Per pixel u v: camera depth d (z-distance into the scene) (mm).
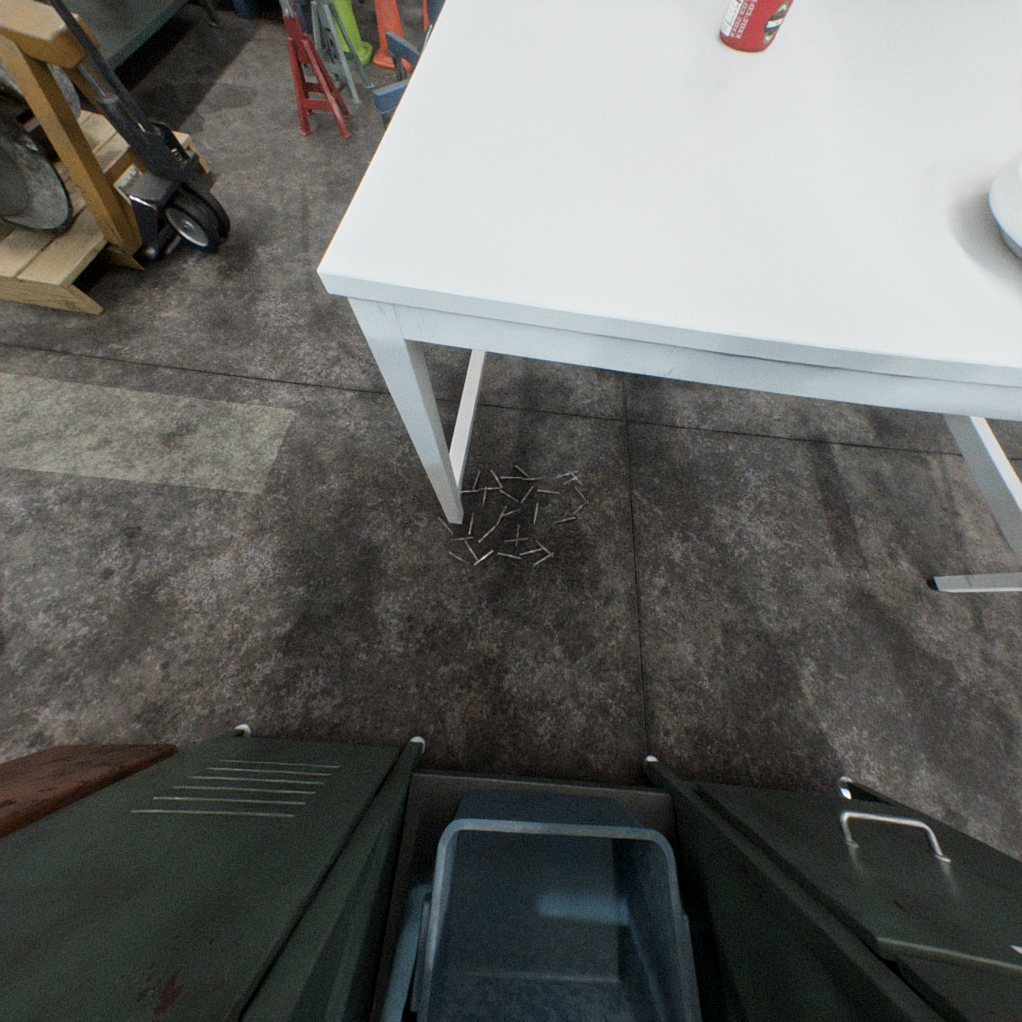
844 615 955
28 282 1087
